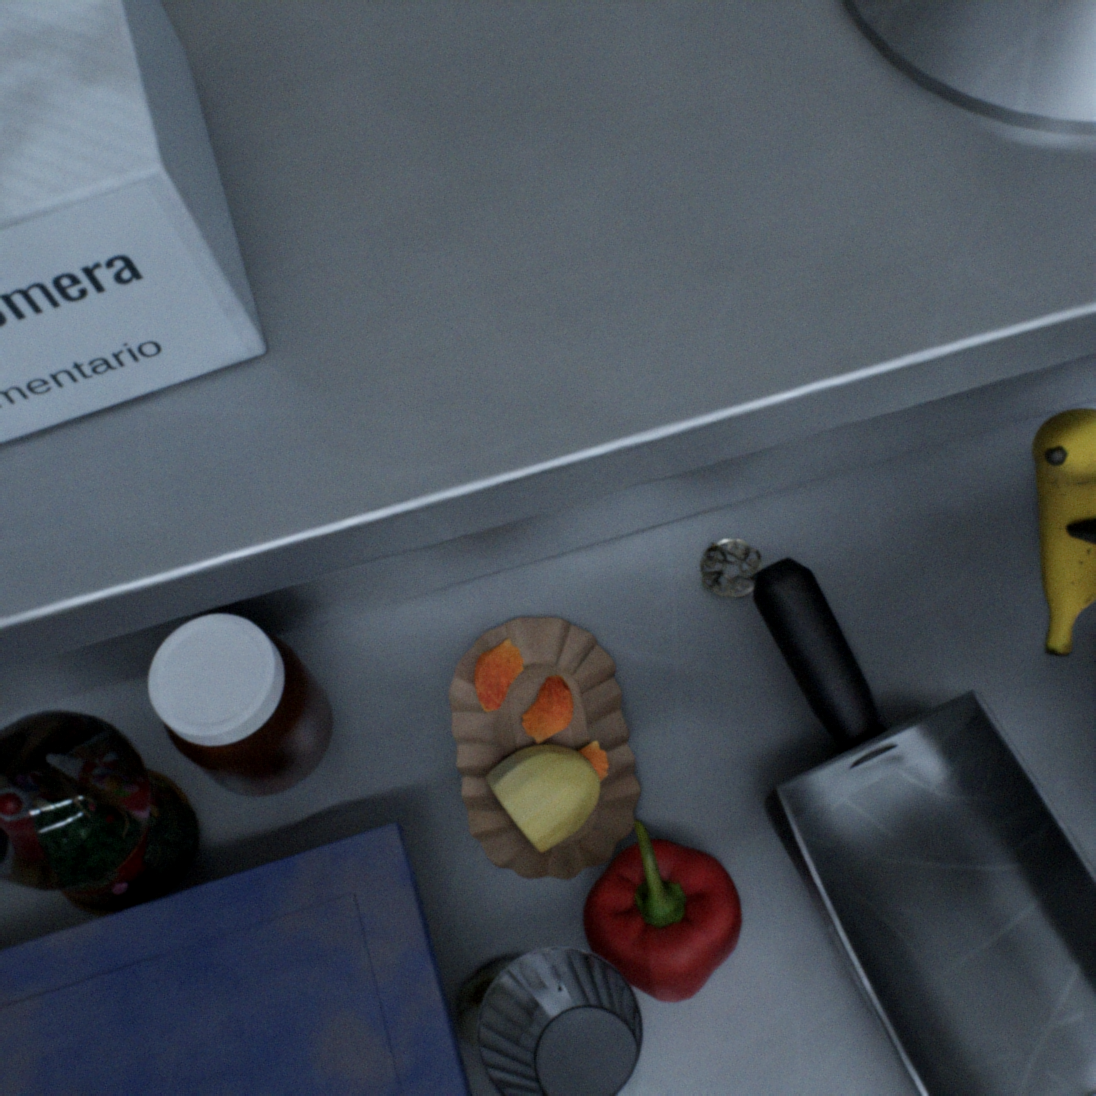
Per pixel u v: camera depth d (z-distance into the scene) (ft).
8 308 1.225
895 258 1.339
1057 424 1.980
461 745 3.019
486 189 1.428
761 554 3.173
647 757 3.023
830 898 2.625
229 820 3.079
